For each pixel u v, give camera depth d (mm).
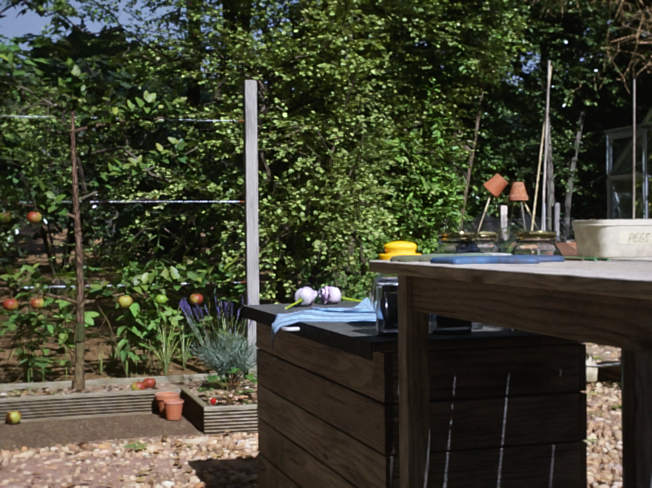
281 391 2866
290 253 6706
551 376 2201
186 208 6935
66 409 4636
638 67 16562
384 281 2141
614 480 3430
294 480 2754
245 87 5216
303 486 2672
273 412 2958
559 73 14061
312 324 2464
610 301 1296
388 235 9662
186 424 4471
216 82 6381
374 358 2145
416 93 10229
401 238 9760
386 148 9467
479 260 1727
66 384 5052
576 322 1374
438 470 2128
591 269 1437
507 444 2173
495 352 2164
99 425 4471
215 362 4932
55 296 4956
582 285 1262
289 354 2781
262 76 6162
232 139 6369
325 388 2474
